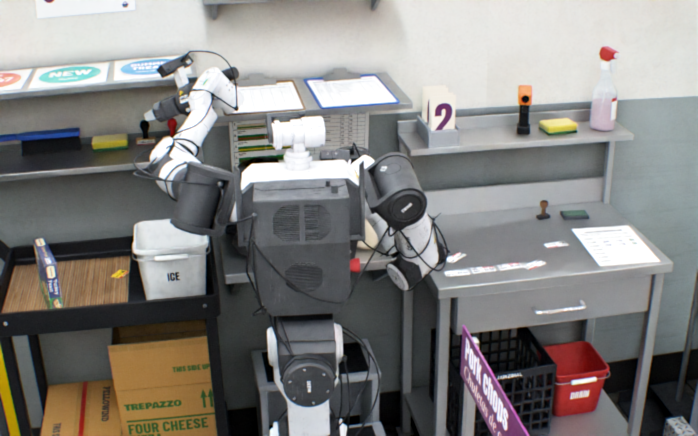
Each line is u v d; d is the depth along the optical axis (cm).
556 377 318.8
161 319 266.8
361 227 207.5
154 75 264.9
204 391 287.0
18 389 268.5
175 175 217.6
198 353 281.0
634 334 362.8
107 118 290.7
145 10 279.8
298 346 211.3
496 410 124.8
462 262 289.6
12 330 259.4
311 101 273.4
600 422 323.9
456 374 304.2
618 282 287.0
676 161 335.5
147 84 261.7
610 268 284.1
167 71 248.6
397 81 304.0
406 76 303.9
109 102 288.9
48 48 278.5
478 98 311.5
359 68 299.9
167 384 283.3
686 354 344.2
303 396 208.7
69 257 300.4
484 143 298.5
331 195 196.6
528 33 305.7
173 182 216.9
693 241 351.0
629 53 315.2
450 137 294.7
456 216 321.3
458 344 348.5
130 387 281.4
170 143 232.2
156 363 279.8
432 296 338.2
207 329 272.3
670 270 287.7
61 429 294.1
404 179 208.8
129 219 305.3
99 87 259.4
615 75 317.4
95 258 299.6
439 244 228.3
